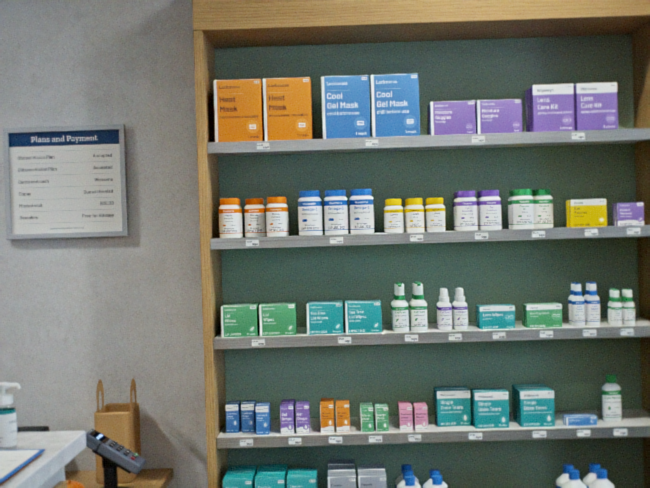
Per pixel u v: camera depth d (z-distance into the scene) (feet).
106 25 10.539
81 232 10.494
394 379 10.477
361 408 9.678
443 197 10.450
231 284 10.491
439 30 9.900
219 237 10.387
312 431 9.784
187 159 10.542
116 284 10.567
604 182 10.425
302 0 9.518
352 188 10.462
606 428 9.571
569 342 10.448
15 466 5.856
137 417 10.392
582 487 9.412
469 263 10.453
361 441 9.605
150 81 10.539
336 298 10.477
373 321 9.668
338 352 10.483
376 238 9.582
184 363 10.566
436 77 10.437
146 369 10.572
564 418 9.738
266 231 9.753
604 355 10.444
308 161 10.465
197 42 9.537
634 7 9.475
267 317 9.679
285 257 10.480
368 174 10.458
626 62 10.408
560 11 9.485
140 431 10.580
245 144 9.590
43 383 10.589
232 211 9.681
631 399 10.445
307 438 9.612
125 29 10.536
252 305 9.694
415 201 9.661
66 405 10.588
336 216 9.659
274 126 9.660
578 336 9.565
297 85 9.652
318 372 10.488
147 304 10.564
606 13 9.479
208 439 9.576
